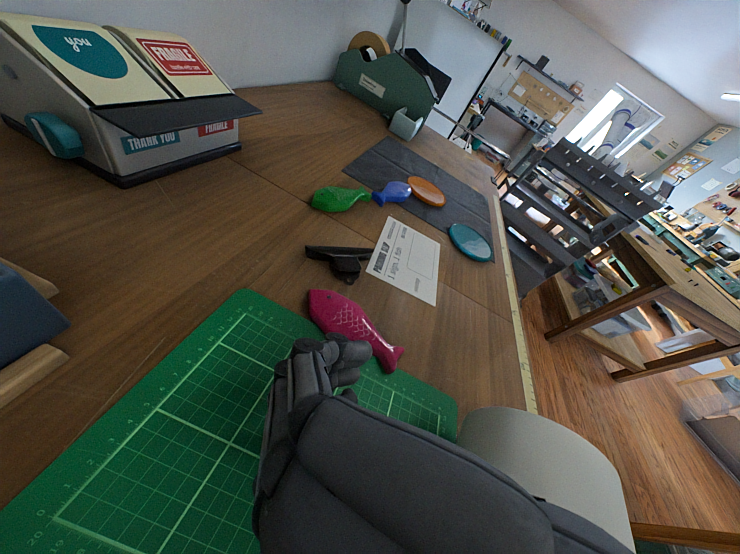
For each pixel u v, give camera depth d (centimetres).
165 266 20.4
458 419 23.0
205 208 25.8
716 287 285.0
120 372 15.2
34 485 11.4
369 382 21.3
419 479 5.4
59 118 18.7
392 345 25.0
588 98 472.0
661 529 90.0
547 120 508.2
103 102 19.1
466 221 52.8
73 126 19.8
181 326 18.2
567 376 180.3
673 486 156.1
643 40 347.9
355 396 15.5
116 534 11.5
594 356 214.4
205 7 36.4
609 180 134.1
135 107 20.6
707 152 434.0
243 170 32.2
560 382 172.6
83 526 11.3
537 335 197.0
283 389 10.4
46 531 10.9
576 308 201.9
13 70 18.0
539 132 477.7
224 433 15.3
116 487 12.4
